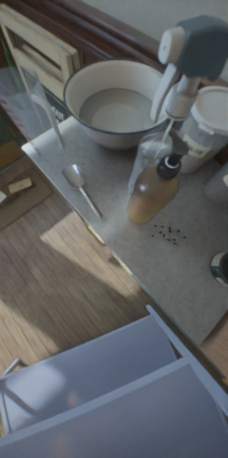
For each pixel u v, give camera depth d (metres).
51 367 0.726
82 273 1.034
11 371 0.789
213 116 0.222
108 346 0.756
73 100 0.307
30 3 0.477
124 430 0.381
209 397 0.403
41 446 0.367
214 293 0.269
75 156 0.357
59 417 0.403
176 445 0.369
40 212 1.166
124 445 0.370
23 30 0.376
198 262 0.286
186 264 0.285
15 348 0.896
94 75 0.326
